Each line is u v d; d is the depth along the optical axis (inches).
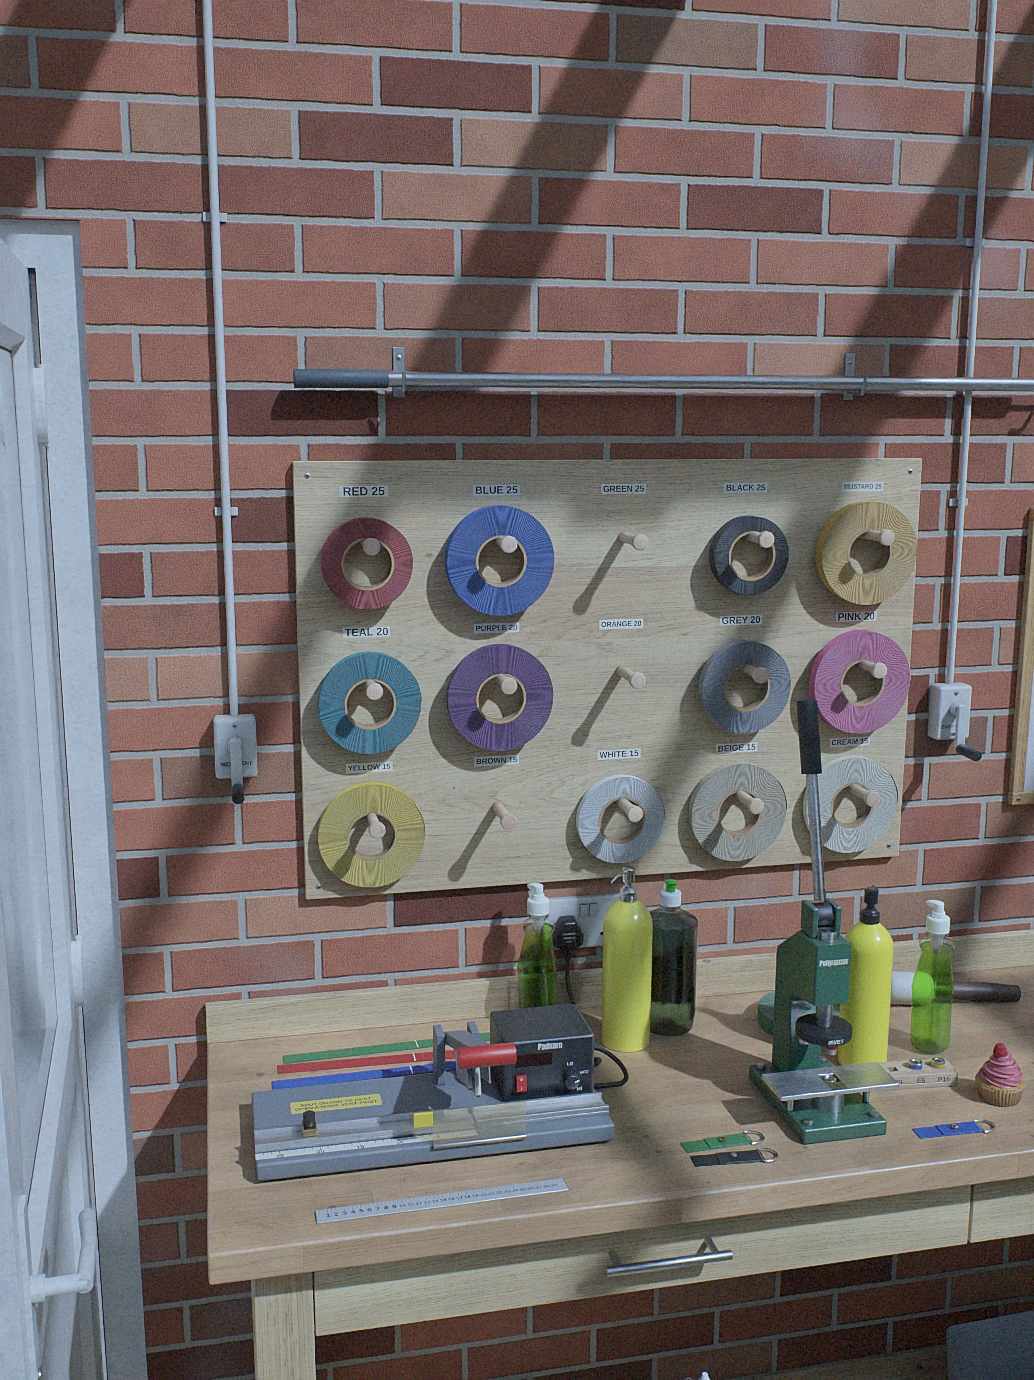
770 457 82.61
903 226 81.64
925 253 82.27
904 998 85.55
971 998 86.42
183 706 77.76
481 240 76.40
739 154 78.64
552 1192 65.55
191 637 77.11
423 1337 89.06
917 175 81.22
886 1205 70.68
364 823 80.79
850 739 86.75
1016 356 84.87
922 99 80.39
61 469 74.46
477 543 77.63
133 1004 80.48
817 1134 69.88
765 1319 94.71
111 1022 81.04
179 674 77.37
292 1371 64.82
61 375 73.54
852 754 87.00
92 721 77.42
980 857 91.30
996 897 92.19
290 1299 64.06
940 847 90.47
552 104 75.82
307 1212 63.89
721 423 81.52
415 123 74.42
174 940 80.28
